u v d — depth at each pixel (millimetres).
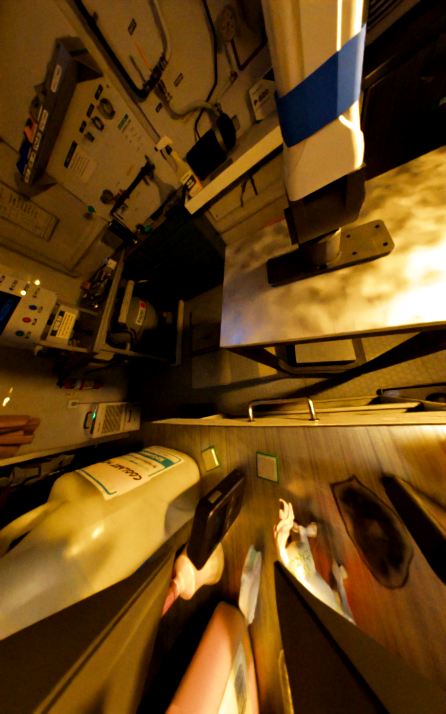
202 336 1720
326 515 190
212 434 310
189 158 887
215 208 1291
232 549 230
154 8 561
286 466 229
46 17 553
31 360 1364
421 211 214
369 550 162
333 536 180
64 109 725
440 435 162
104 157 939
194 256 1378
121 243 1519
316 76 89
